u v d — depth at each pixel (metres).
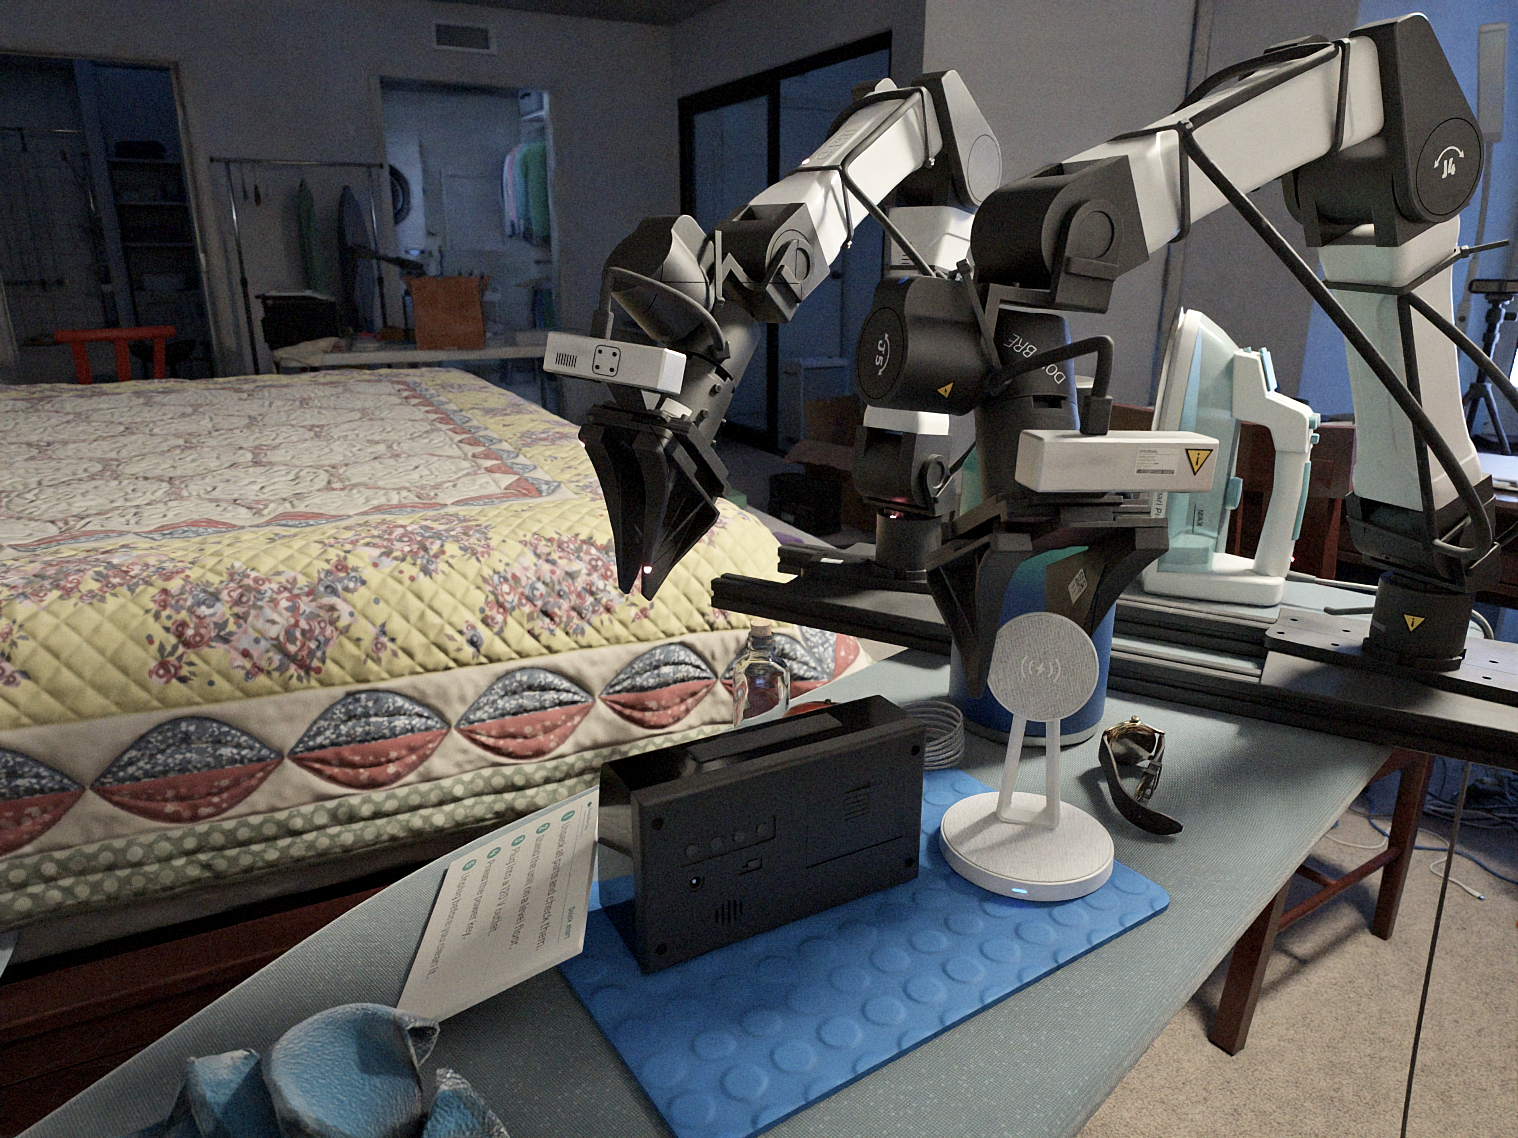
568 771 1.186
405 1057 0.381
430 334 3.932
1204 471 0.474
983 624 0.548
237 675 0.999
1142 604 0.940
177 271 8.153
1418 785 1.622
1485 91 2.026
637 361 0.606
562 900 0.490
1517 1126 1.350
